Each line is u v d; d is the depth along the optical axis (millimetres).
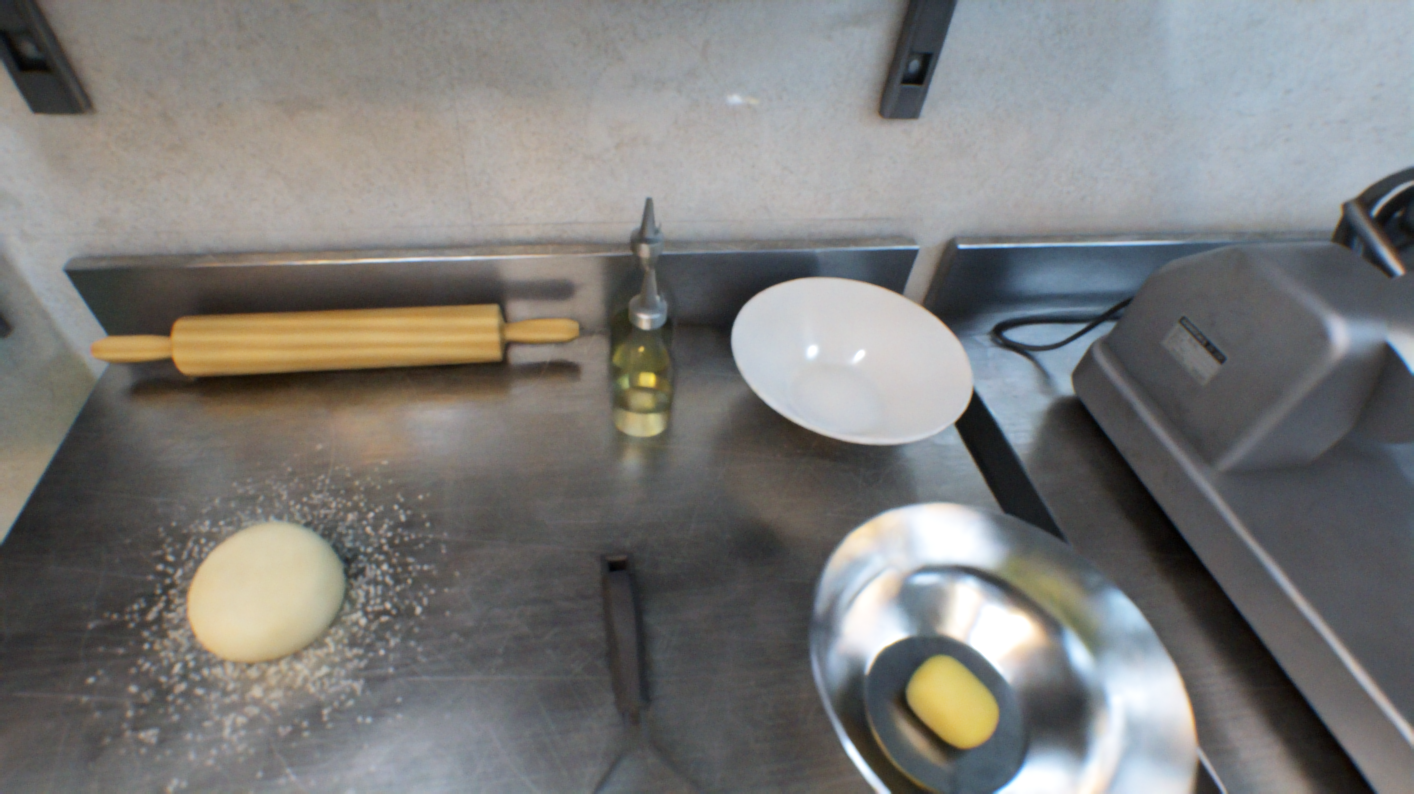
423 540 583
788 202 735
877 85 656
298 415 666
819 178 720
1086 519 650
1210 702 535
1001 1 616
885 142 701
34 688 479
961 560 555
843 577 520
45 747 455
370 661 509
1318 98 739
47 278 670
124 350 657
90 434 632
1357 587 530
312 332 668
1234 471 602
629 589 541
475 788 457
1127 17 643
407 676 504
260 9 536
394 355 686
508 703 496
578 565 578
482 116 622
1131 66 680
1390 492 601
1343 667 491
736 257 745
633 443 673
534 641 530
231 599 475
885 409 706
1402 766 457
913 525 537
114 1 518
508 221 702
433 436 661
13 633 504
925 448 697
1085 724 490
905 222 776
